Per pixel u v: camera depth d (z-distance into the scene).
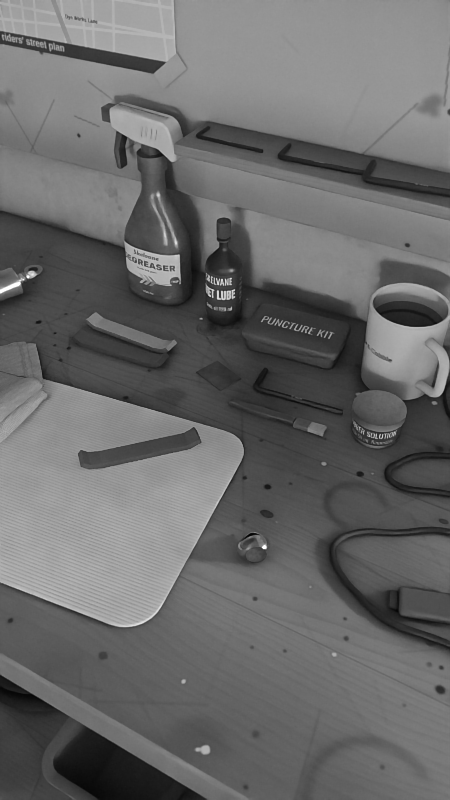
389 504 0.675
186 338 0.863
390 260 0.827
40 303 0.916
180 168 0.855
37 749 1.116
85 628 0.581
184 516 0.661
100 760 1.080
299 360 0.825
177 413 0.766
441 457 0.717
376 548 0.639
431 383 0.782
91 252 1.007
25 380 0.758
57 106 0.891
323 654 0.565
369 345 0.762
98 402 0.774
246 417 0.762
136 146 0.868
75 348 0.848
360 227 0.785
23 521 0.656
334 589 0.608
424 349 0.734
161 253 0.862
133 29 0.779
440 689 0.543
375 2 0.649
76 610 0.590
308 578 0.616
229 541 0.644
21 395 0.741
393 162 0.721
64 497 0.677
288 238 0.877
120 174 0.905
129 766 1.096
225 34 0.734
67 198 1.018
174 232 0.852
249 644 0.571
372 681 0.548
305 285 0.905
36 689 0.564
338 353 0.804
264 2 0.696
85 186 0.988
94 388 0.796
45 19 0.826
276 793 0.490
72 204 1.020
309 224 0.814
